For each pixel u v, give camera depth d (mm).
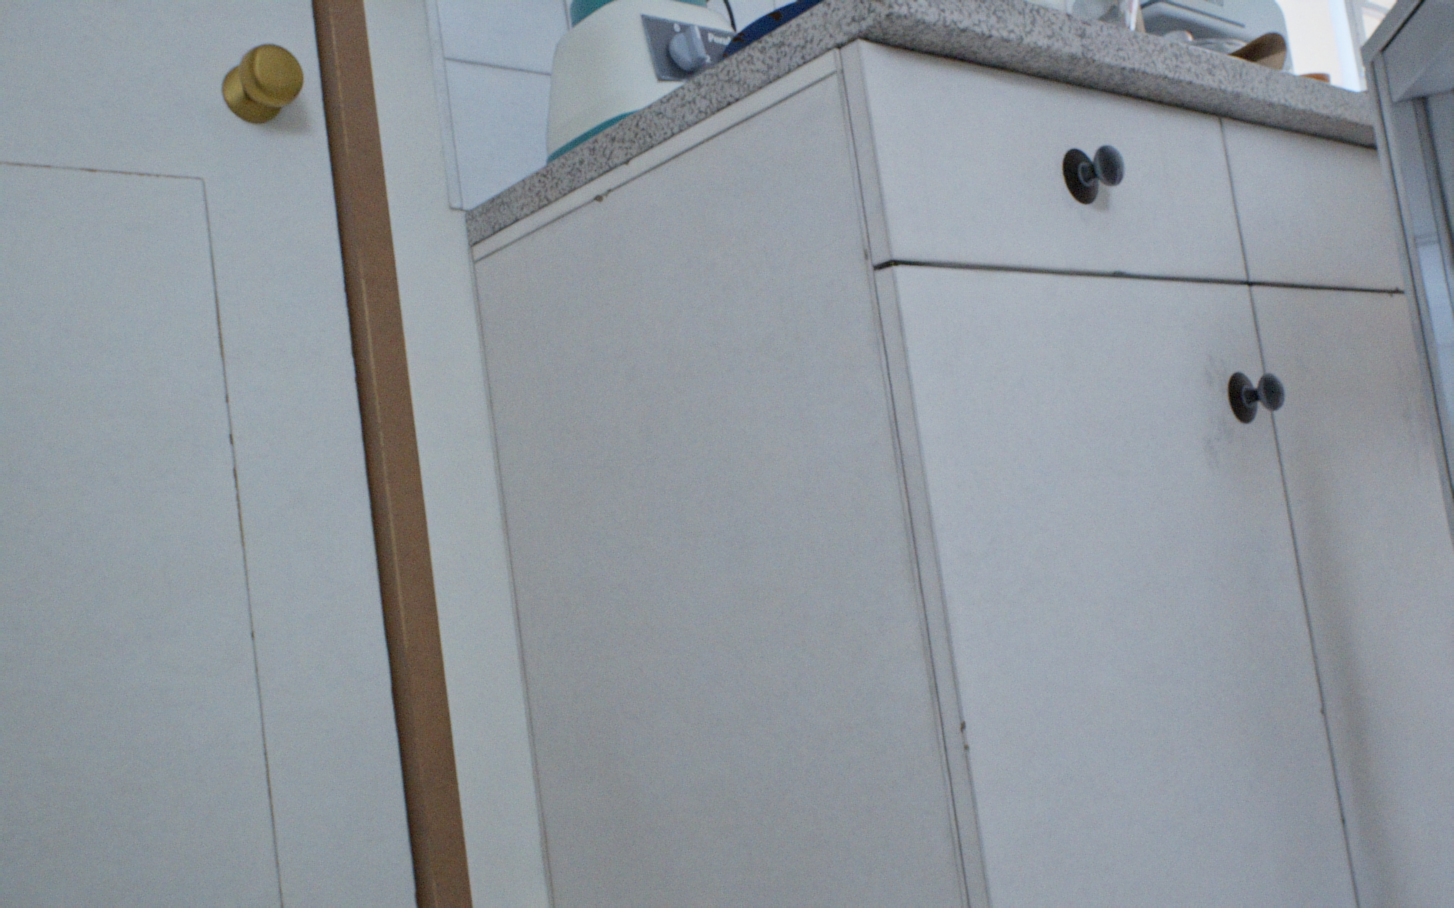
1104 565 941
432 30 1257
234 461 1097
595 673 1123
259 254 1144
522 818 1197
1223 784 993
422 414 1196
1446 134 880
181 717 1039
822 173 889
